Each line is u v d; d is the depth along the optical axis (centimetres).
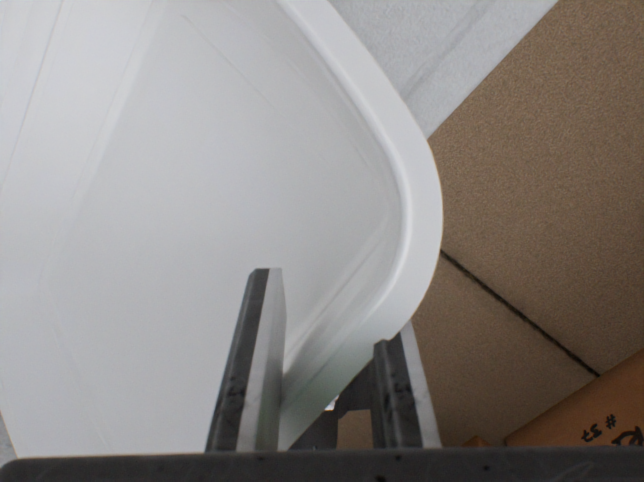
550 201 100.7
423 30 18.6
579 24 84.5
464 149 96.3
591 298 111.9
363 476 6.2
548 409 129.8
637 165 96.1
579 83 89.2
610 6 82.9
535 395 127.6
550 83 89.4
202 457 6.5
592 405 120.0
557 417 126.1
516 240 105.6
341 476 6.3
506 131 94.1
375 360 9.7
